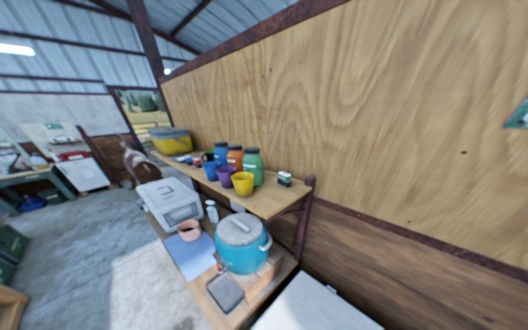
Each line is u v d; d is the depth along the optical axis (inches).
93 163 124.11
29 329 48.66
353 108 18.35
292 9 18.04
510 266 15.16
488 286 17.08
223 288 33.88
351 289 32.60
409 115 15.43
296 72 20.96
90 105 124.75
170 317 50.16
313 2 16.51
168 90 50.80
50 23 101.65
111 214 103.76
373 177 20.18
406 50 13.77
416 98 14.61
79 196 128.99
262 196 23.33
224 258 26.38
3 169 103.92
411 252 21.04
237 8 103.59
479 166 13.84
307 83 20.62
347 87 17.86
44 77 106.06
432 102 14.06
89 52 116.26
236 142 37.60
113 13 115.29
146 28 46.06
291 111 24.00
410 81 14.40
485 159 13.45
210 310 30.33
